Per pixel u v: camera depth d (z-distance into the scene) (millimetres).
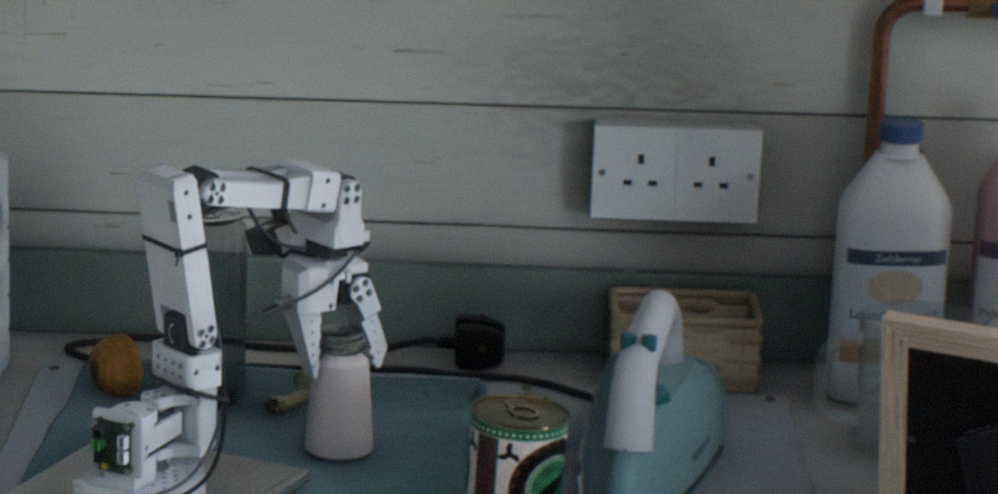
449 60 2702
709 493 2389
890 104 2654
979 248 2565
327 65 2720
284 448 2487
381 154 2736
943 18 2625
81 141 2776
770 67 2660
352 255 2413
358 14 2703
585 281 2724
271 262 2764
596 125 2663
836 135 2669
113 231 2796
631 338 2314
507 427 2241
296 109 2736
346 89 2724
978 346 2182
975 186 2663
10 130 2783
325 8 2705
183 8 2725
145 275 2786
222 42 2729
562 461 2267
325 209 2372
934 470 2247
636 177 2670
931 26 2629
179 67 2742
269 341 2785
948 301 2679
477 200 2735
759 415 2566
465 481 2409
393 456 2466
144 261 2782
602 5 2667
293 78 2728
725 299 2694
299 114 2737
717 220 2670
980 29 2623
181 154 2765
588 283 2724
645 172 2668
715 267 2720
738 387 2632
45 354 2752
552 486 2262
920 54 2637
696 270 2723
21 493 2360
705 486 2404
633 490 2284
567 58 2685
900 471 2261
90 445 2465
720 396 2468
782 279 2697
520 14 2680
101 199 2789
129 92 2756
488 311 2746
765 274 2710
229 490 2364
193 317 2326
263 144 2750
